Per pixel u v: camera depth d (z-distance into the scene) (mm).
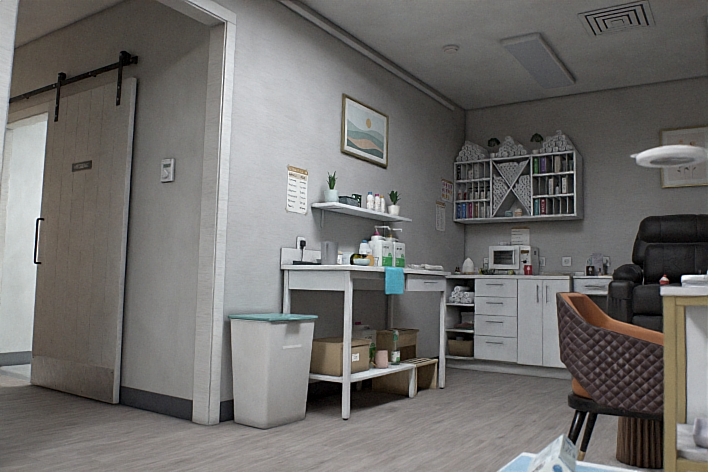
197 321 3267
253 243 3510
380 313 4723
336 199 3998
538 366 5183
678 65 4865
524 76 5266
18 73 4746
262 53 3622
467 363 5554
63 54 4366
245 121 3480
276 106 3721
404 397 4101
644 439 2550
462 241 6170
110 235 3721
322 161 4119
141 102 3759
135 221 3685
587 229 5535
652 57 4719
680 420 1343
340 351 3526
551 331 5081
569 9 3953
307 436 2995
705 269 4334
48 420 3131
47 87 4371
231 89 3373
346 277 3443
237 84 3431
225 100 3331
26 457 2471
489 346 5379
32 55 4639
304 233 3926
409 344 4470
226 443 2820
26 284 5115
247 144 3489
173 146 3540
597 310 2489
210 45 3407
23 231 5106
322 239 4093
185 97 3518
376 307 4674
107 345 3644
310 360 3405
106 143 3835
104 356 3652
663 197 5189
